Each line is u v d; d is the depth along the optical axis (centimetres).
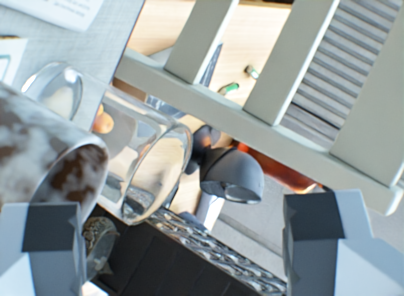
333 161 107.9
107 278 153.3
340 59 285.9
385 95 106.6
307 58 108.4
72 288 19.4
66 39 70.5
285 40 109.1
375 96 107.1
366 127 107.6
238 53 185.2
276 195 311.2
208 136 188.7
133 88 146.6
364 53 282.0
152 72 112.2
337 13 284.2
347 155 108.3
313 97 290.3
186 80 112.1
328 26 286.5
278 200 311.1
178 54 112.5
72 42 71.3
